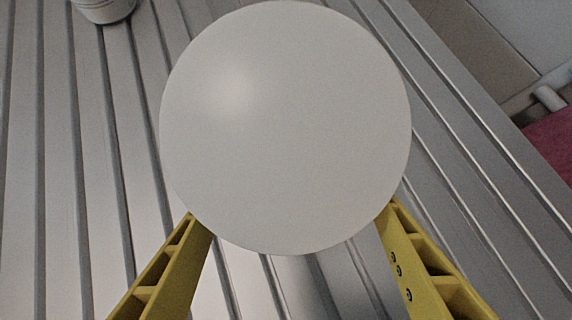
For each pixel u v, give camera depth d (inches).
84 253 8.89
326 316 7.88
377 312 8.31
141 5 13.69
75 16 13.41
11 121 10.87
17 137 10.55
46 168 9.98
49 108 11.11
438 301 2.12
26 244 8.85
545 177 9.57
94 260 8.62
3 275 8.47
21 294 8.24
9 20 13.44
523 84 18.90
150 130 11.14
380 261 8.49
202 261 3.55
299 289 8.19
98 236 8.93
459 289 2.28
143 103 11.46
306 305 8.01
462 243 8.68
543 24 16.54
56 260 8.63
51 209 9.33
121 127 10.68
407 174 9.69
